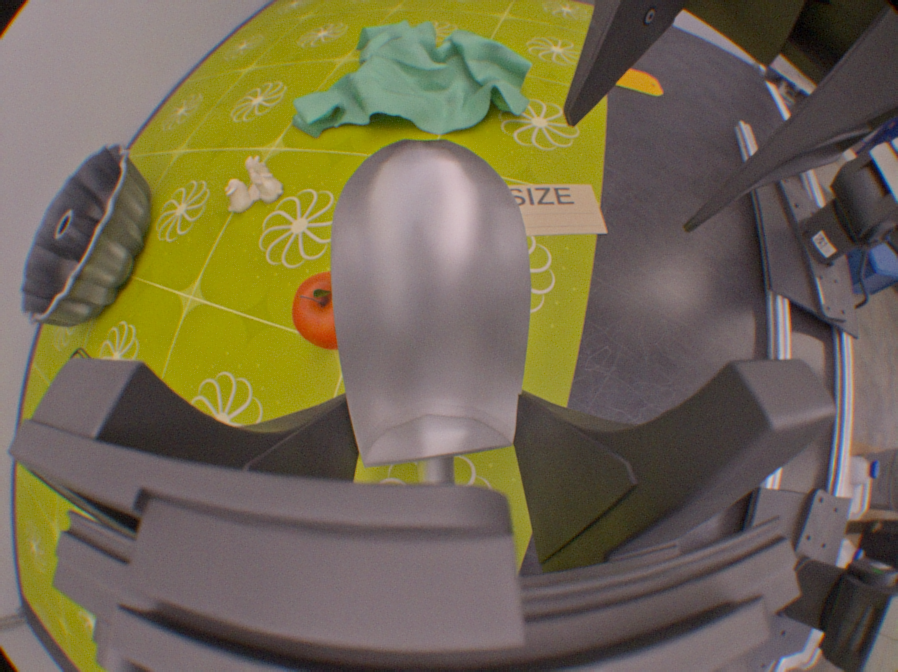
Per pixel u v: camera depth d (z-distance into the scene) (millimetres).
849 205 182
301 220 318
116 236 257
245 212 325
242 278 304
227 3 422
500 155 332
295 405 272
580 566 72
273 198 320
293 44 428
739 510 236
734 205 319
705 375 270
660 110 360
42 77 153
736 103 380
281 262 306
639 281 294
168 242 323
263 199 318
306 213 320
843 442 222
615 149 337
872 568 94
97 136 323
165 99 427
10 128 142
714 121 361
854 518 576
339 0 479
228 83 409
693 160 336
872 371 1088
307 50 416
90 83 252
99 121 312
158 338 291
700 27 423
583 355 278
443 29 414
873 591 74
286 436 69
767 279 287
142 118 403
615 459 59
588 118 349
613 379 273
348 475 114
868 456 774
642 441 52
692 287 292
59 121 230
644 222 311
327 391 274
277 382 277
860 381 1081
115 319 300
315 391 275
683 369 272
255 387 276
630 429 56
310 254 307
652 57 402
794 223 278
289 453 68
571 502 78
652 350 278
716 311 285
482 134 341
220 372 280
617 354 278
